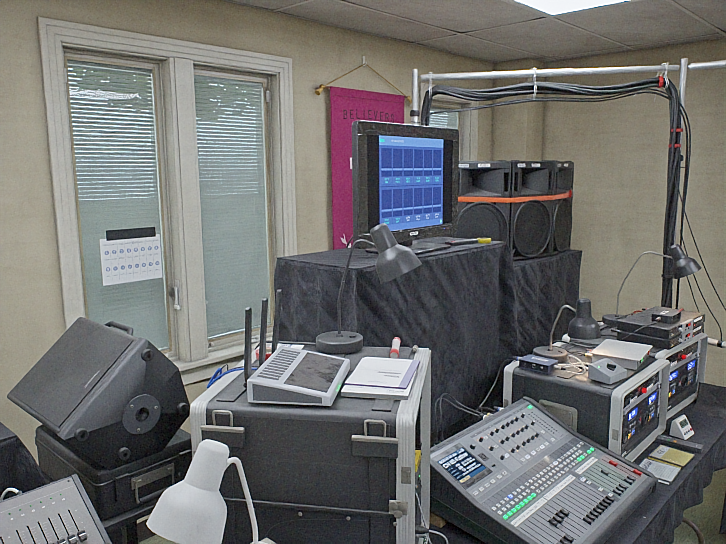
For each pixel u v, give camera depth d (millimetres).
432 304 2336
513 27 3769
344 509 1339
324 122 3697
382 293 2116
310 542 1378
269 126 3491
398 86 4159
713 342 3156
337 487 1344
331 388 1377
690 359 2849
